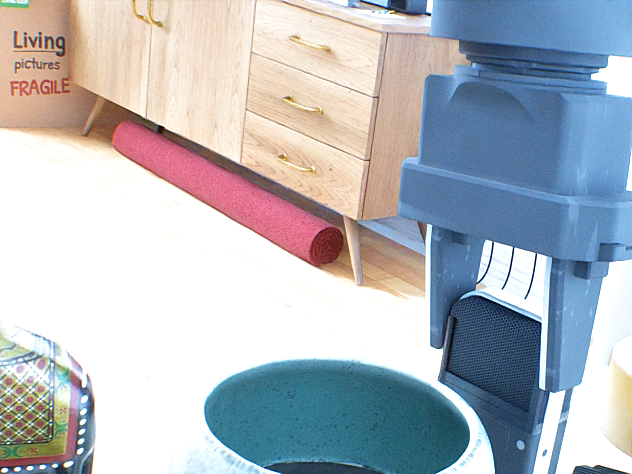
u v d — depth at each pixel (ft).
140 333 7.522
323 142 8.990
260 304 8.416
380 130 8.634
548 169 1.297
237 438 1.419
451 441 1.426
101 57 11.262
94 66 11.392
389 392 1.468
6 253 8.468
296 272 9.238
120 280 8.365
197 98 10.142
